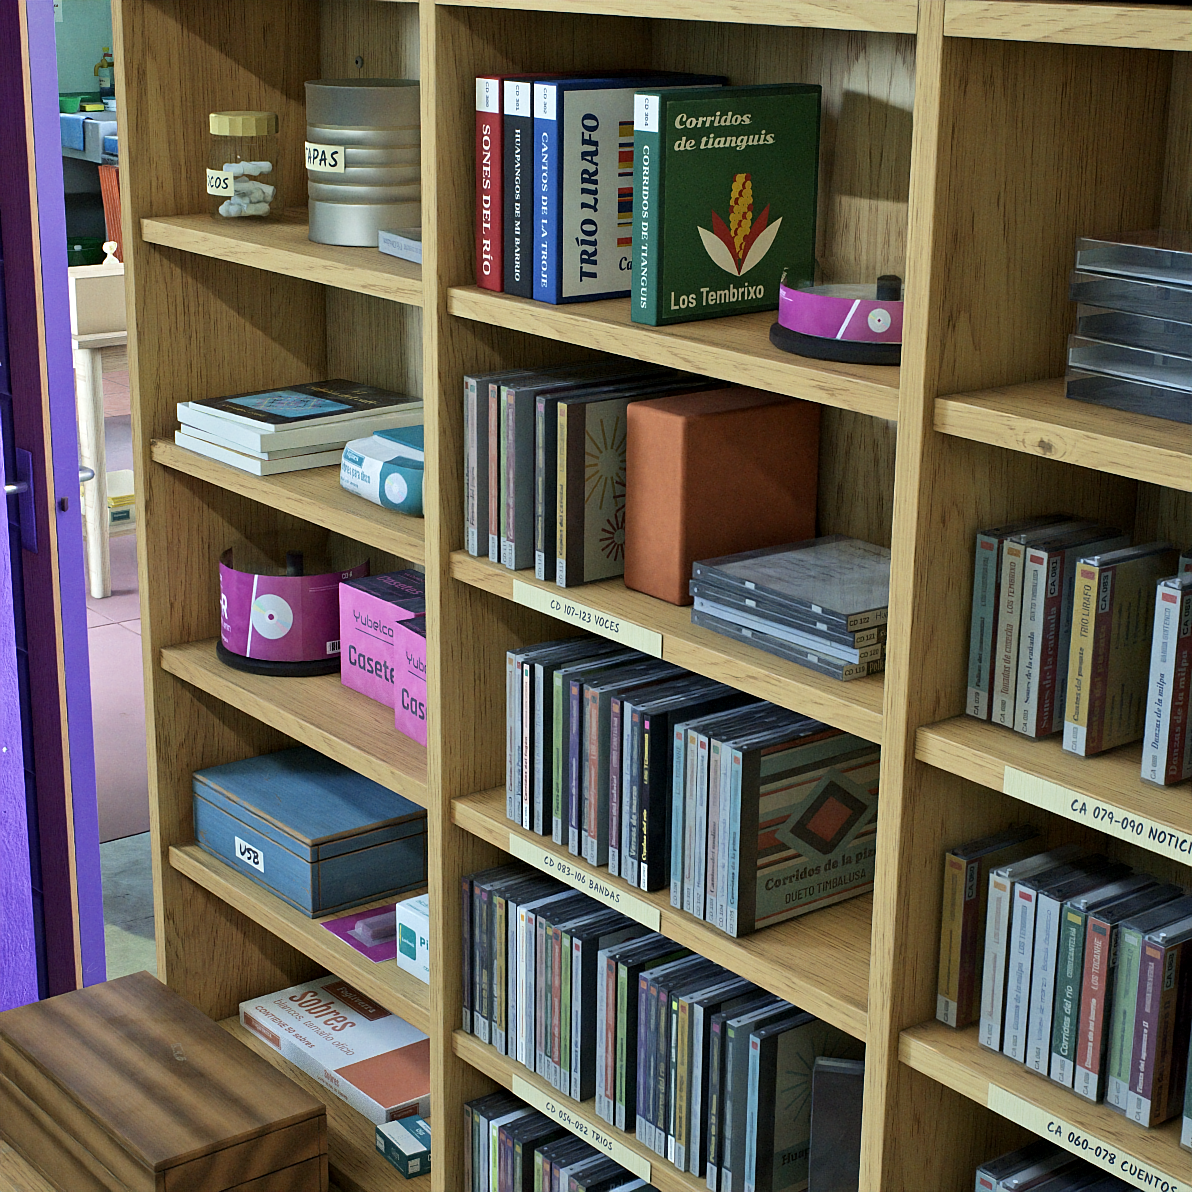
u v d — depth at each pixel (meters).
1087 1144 1.206
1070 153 1.226
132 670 5.727
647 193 1.384
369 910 1.903
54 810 3.528
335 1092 1.979
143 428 1.921
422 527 1.657
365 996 2.114
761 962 1.398
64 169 10.977
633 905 1.491
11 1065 1.893
